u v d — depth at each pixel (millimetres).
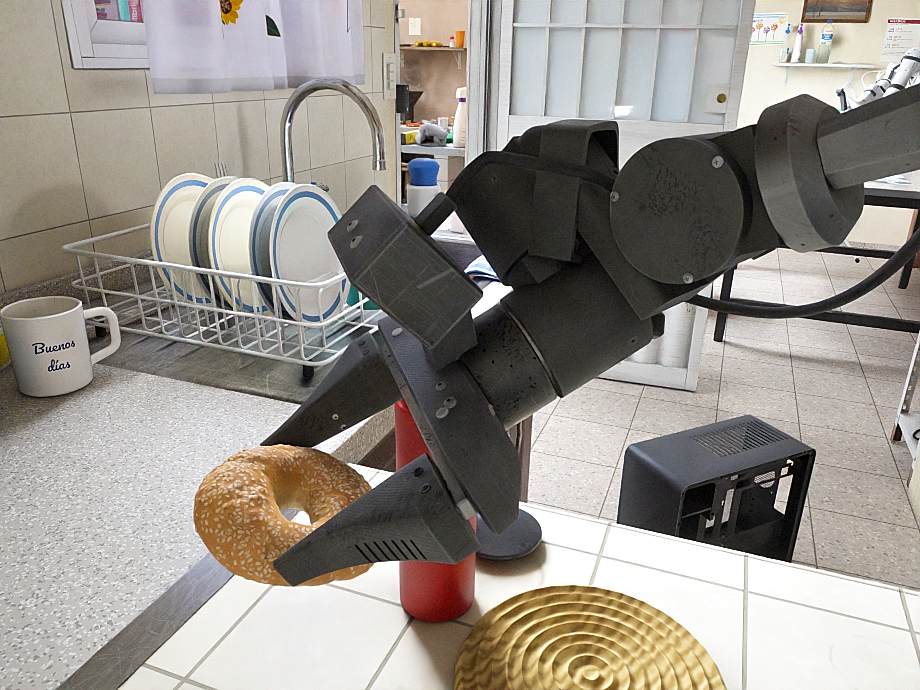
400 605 515
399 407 451
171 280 891
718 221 261
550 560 566
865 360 3367
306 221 957
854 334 3695
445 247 1558
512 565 559
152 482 655
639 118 2701
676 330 2926
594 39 2653
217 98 1349
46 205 1046
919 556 2015
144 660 462
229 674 454
